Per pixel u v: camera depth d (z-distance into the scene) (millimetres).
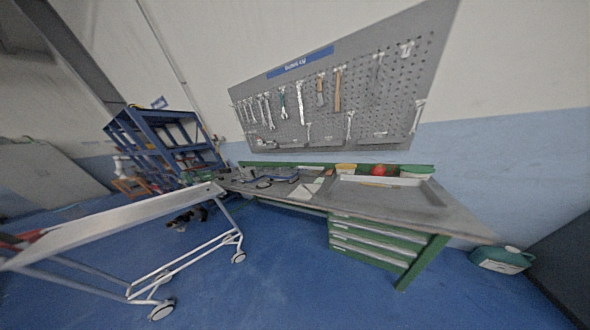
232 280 988
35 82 2684
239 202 2184
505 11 458
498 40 492
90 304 936
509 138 610
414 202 563
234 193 2264
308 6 665
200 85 1297
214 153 1808
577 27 422
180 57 1215
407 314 715
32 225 2204
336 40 674
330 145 922
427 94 636
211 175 1262
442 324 667
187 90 1423
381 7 568
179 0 934
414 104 675
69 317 874
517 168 651
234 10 818
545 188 646
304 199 694
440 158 766
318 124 980
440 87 618
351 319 720
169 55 1262
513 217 766
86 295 1000
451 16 497
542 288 738
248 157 1600
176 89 1498
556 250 696
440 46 545
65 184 2887
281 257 1127
